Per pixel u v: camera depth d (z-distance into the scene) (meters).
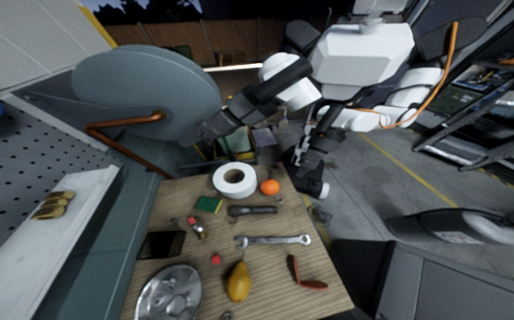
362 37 0.410
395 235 1.076
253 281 0.379
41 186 0.260
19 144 0.247
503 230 0.625
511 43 1.435
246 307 0.346
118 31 5.684
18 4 0.315
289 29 0.467
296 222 0.483
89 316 0.295
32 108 0.293
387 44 0.397
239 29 6.348
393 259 0.541
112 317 0.333
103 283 0.334
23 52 0.304
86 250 0.320
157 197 0.569
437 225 0.795
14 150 0.240
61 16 0.401
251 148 1.608
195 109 0.421
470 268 0.435
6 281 0.177
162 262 0.416
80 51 0.429
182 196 0.568
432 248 1.026
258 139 1.349
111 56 0.279
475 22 0.345
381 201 1.291
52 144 0.290
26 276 0.180
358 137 1.955
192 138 0.284
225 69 1.306
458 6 1.114
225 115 0.272
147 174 0.570
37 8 0.349
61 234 0.214
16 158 0.240
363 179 1.465
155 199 0.562
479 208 0.708
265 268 0.398
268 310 0.341
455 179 1.430
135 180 0.504
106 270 0.347
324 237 1.099
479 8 1.144
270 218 0.495
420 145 1.633
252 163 1.674
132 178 0.493
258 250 0.429
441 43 0.381
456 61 1.568
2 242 0.207
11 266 0.188
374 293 0.498
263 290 0.366
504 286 0.380
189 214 0.515
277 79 0.210
